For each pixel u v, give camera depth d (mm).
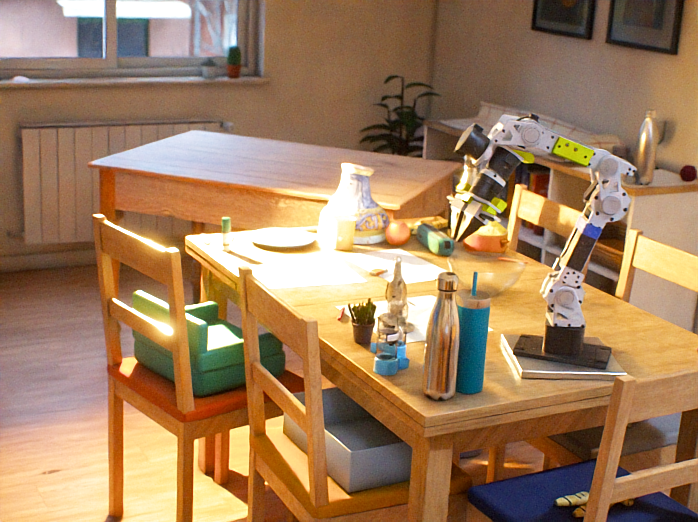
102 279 3100
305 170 4344
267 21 5753
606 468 2192
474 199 2482
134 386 3090
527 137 2441
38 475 3541
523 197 3688
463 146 2457
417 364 2556
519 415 2407
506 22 5631
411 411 2334
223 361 2993
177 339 2845
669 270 3106
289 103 5934
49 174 5335
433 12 6180
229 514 3376
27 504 3367
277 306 2500
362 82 6098
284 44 5830
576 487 2628
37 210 5356
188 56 5746
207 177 4137
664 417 3041
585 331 2831
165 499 3441
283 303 2475
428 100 6319
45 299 5122
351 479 2533
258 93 5838
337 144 6132
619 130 4973
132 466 3634
